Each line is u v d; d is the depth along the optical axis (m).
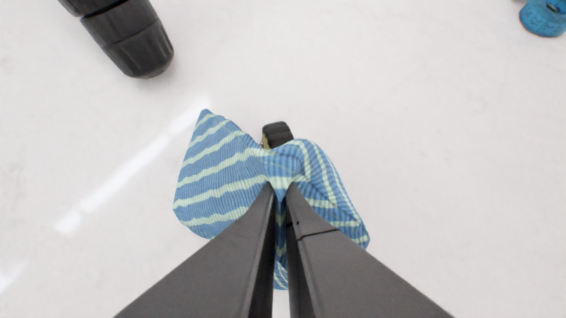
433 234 0.185
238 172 0.116
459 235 0.186
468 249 0.183
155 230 0.176
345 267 0.052
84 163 0.187
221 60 0.218
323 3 0.242
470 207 0.192
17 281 0.163
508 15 0.250
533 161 0.206
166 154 0.192
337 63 0.224
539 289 0.178
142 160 0.190
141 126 0.197
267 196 0.087
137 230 0.175
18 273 0.164
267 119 0.204
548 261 0.184
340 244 0.059
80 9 0.156
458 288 0.175
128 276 0.167
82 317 0.159
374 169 0.197
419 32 0.238
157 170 0.188
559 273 0.182
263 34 0.228
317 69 0.221
